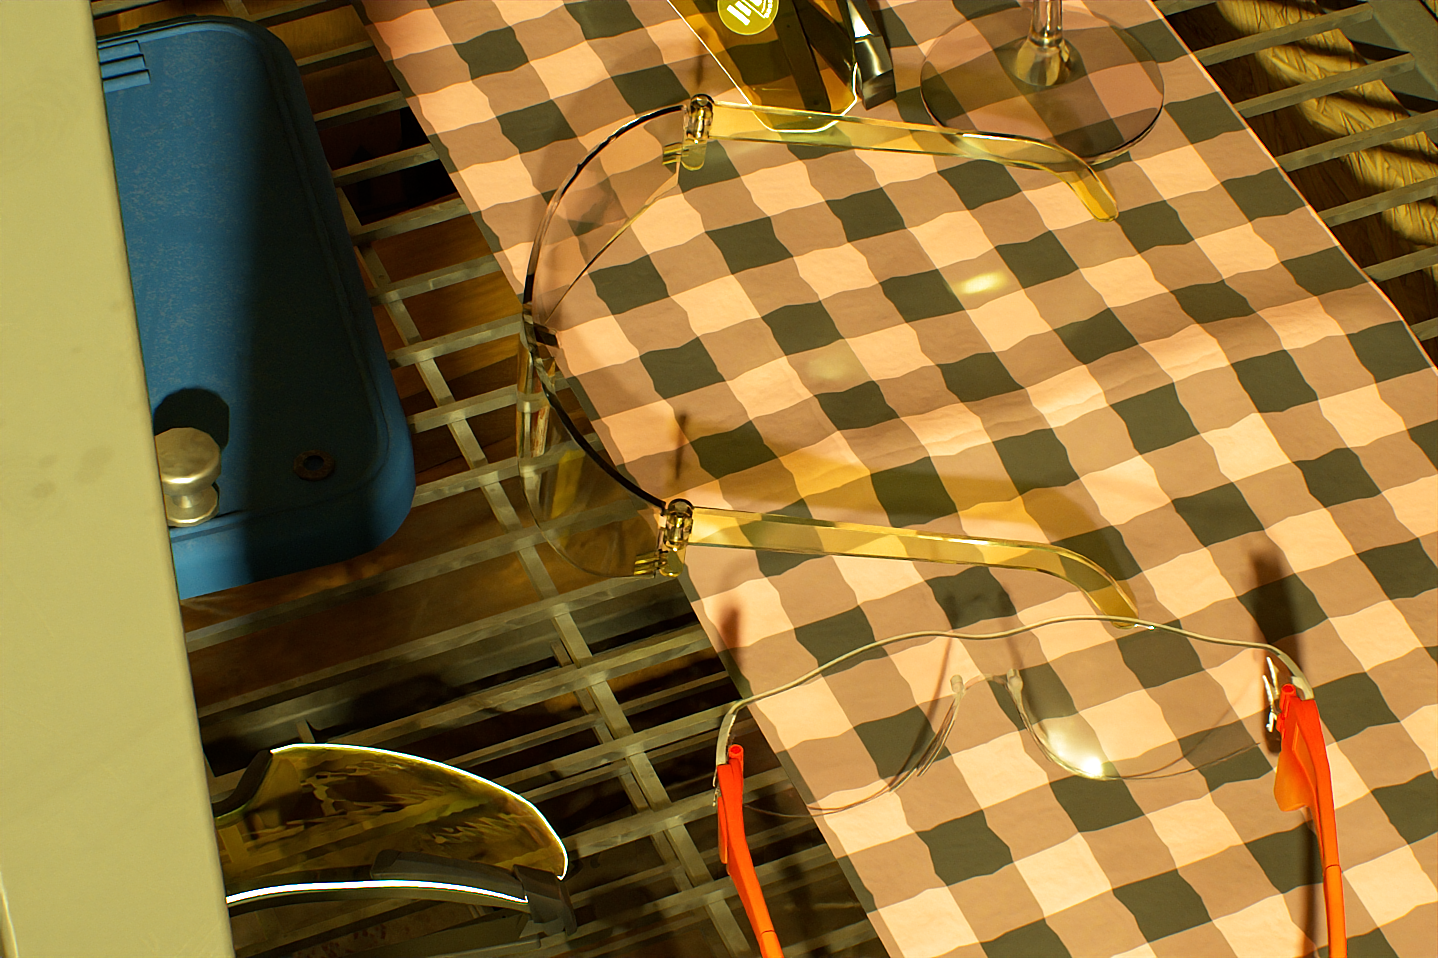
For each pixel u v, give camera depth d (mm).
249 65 1143
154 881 511
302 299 1076
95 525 463
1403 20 1181
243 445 1038
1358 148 1144
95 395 449
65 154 424
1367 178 1270
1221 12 1337
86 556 466
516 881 909
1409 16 1182
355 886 898
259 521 1020
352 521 1024
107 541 466
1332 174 1294
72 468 455
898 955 942
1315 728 913
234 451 1037
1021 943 944
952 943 945
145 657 482
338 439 1040
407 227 1122
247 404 1049
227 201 1103
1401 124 1147
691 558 1027
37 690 478
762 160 1132
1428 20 1181
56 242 432
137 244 1091
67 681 479
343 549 1028
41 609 469
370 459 1035
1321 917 948
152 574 472
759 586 1023
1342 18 1180
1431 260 1110
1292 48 1294
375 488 1028
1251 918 947
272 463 1034
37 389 445
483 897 909
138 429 455
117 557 468
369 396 1049
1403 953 941
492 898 910
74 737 486
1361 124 1263
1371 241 1281
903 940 945
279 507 1022
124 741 490
